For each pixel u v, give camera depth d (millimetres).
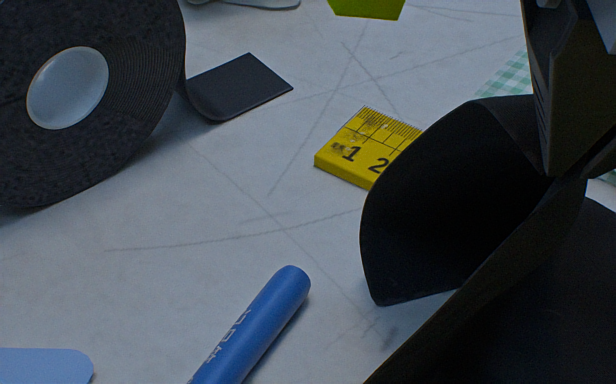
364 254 465
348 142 510
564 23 315
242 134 521
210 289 469
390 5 265
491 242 473
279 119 527
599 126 331
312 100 534
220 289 469
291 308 453
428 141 403
